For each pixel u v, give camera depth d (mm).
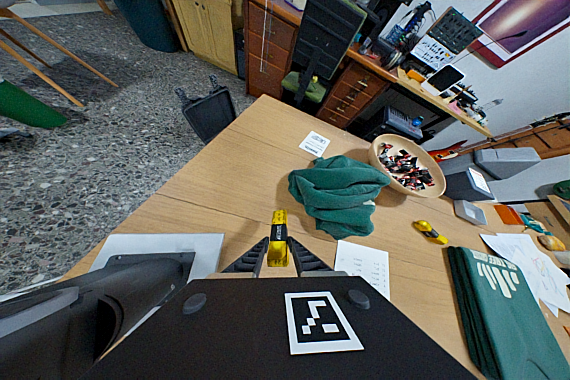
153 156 914
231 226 208
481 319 253
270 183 261
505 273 329
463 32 981
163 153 943
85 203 711
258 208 233
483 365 227
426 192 334
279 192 259
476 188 385
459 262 306
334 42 800
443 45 1077
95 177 769
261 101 355
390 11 954
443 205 426
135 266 129
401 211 350
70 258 619
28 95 691
